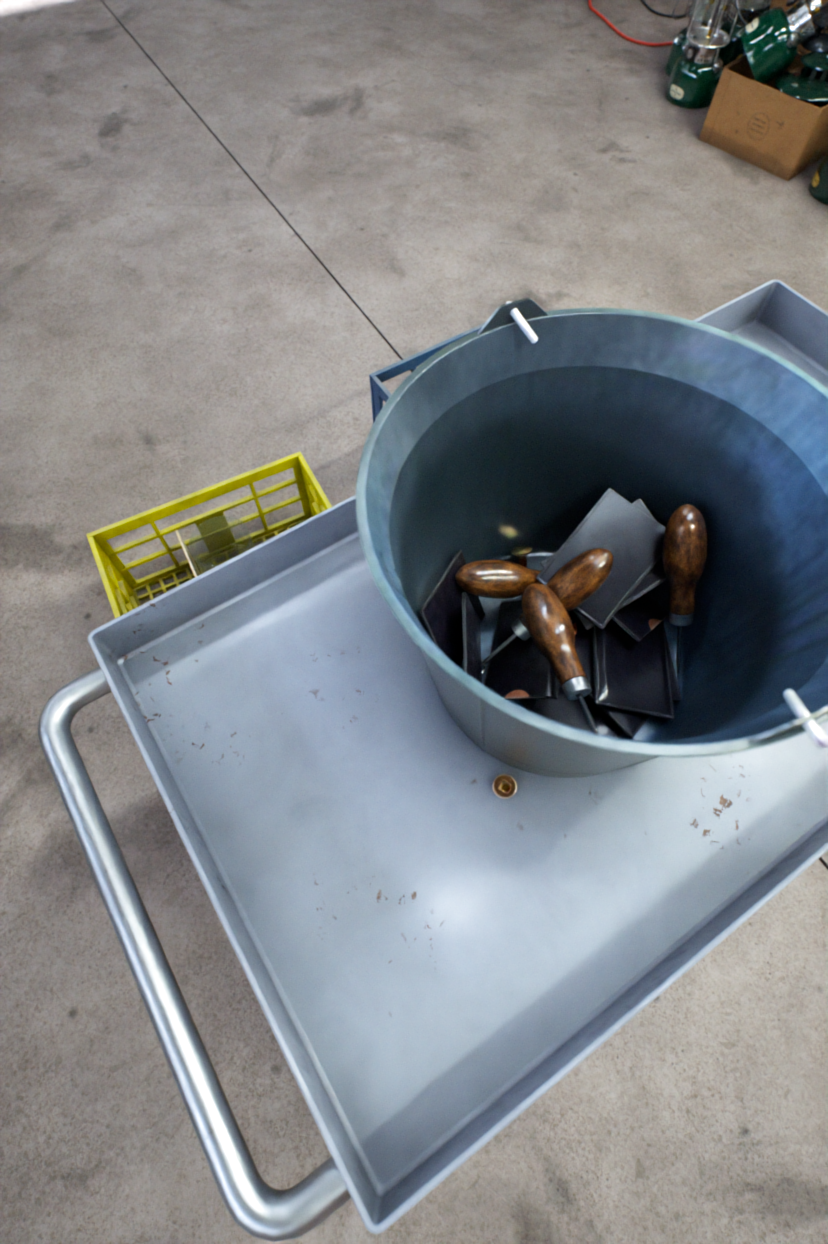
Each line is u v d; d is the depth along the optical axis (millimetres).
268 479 1419
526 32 2387
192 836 490
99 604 1277
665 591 596
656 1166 866
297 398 1532
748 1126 885
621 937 487
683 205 1877
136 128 2102
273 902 501
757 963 976
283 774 547
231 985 969
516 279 1729
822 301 1676
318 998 470
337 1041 458
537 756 456
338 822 528
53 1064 926
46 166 2003
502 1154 874
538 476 567
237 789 541
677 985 964
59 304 1699
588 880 506
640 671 556
